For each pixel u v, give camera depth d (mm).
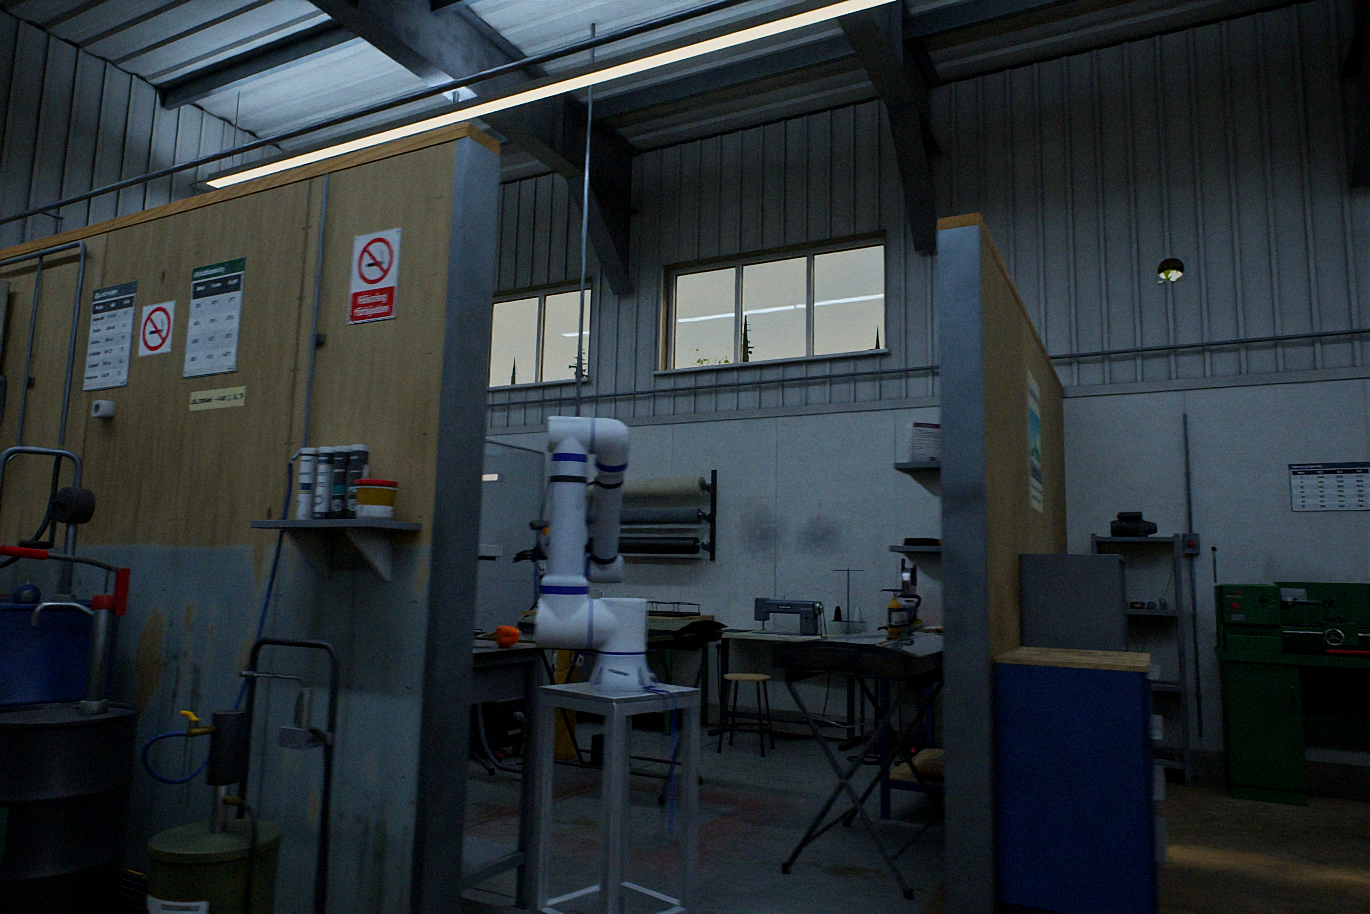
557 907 2815
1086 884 3022
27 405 3777
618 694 2720
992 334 3566
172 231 3451
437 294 2761
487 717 5540
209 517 3131
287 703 2837
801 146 7479
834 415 7026
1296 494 5561
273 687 2875
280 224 3155
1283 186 5824
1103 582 3809
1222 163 6005
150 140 7224
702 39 5198
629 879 3459
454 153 2804
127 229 3596
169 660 3133
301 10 6277
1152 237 6147
